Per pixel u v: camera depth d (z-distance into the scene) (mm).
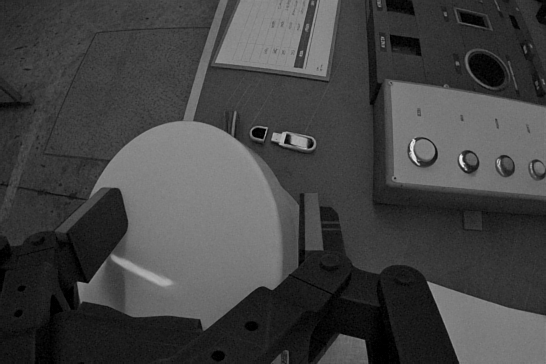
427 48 367
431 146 296
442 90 329
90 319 64
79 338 58
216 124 395
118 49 1654
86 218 105
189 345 53
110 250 120
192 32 1654
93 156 1412
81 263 100
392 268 79
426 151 295
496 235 323
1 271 82
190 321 67
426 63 358
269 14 456
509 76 345
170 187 131
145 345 59
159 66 1580
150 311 119
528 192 281
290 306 63
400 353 55
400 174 297
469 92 327
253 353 52
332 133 381
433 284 304
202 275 113
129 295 126
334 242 99
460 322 287
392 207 345
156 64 1587
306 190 358
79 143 1444
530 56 351
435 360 53
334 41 430
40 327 53
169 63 1582
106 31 1726
